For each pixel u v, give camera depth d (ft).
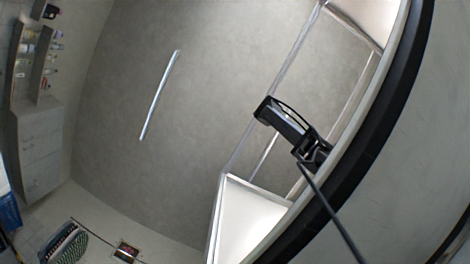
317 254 1.063
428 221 1.065
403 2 0.735
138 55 6.740
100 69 6.837
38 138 4.174
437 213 1.052
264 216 3.380
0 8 1.584
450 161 0.927
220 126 7.309
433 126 0.863
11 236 2.835
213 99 7.095
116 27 6.472
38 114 3.935
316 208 0.863
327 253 1.065
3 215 2.081
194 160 7.621
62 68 5.253
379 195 0.962
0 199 2.118
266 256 0.985
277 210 3.813
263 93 7.033
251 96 7.061
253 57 6.760
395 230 1.049
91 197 8.017
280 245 0.940
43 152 4.569
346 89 6.950
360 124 0.864
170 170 7.739
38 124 4.040
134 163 7.709
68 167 7.713
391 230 1.045
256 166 7.508
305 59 6.742
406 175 0.936
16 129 3.142
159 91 6.911
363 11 2.678
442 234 1.163
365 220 1.004
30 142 3.801
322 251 1.057
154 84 6.984
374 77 0.853
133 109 7.196
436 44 0.746
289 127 1.683
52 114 4.627
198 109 7.179
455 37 0.715
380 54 3.405
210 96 7.073
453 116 0.845
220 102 7.117
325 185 0.900
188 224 8.374
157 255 7.266
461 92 0.803
